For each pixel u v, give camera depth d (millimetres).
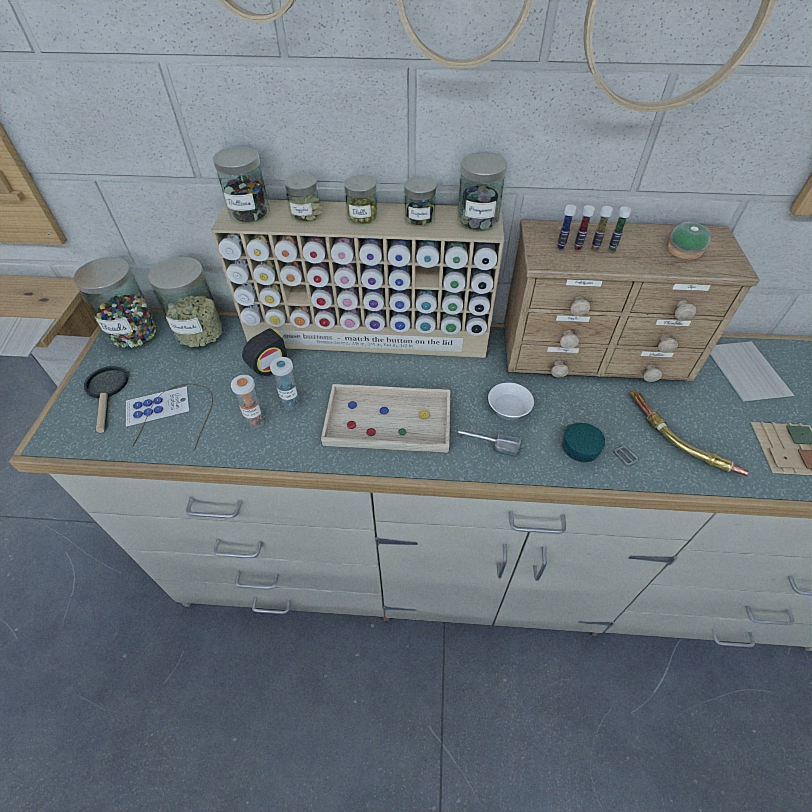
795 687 1539
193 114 909
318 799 1377
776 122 854
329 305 1047
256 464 972
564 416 1041
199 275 1060
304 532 1167
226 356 1152
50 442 1007
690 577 1207
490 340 1180
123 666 1584
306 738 1464
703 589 1254
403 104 872
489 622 1547
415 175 965
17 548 1827
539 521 1052
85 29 821
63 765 1427
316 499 1047
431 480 948
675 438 981
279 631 1646
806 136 867
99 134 947
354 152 940
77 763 1430
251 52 830
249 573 1381
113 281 1047
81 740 1464
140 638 1635
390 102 871
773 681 1549
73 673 1573
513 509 1023
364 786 1394
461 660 1590
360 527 1129
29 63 865
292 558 1284
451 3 763
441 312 1127
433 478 951
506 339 1149
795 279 1077
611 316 970
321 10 781
